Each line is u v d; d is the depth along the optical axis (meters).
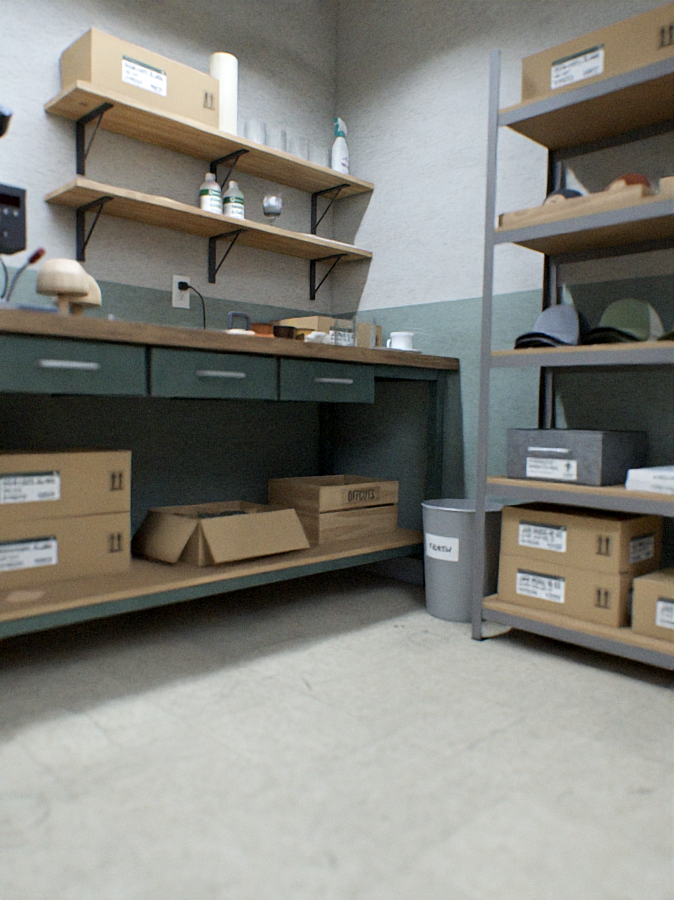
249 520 2.160
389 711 1.627
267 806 1.229
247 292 2.803
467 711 1.635
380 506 2.758
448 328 2.678
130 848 1.105
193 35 2.568
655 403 2.134
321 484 2.827
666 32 1.794
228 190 2.576
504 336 2.504
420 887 1.028
